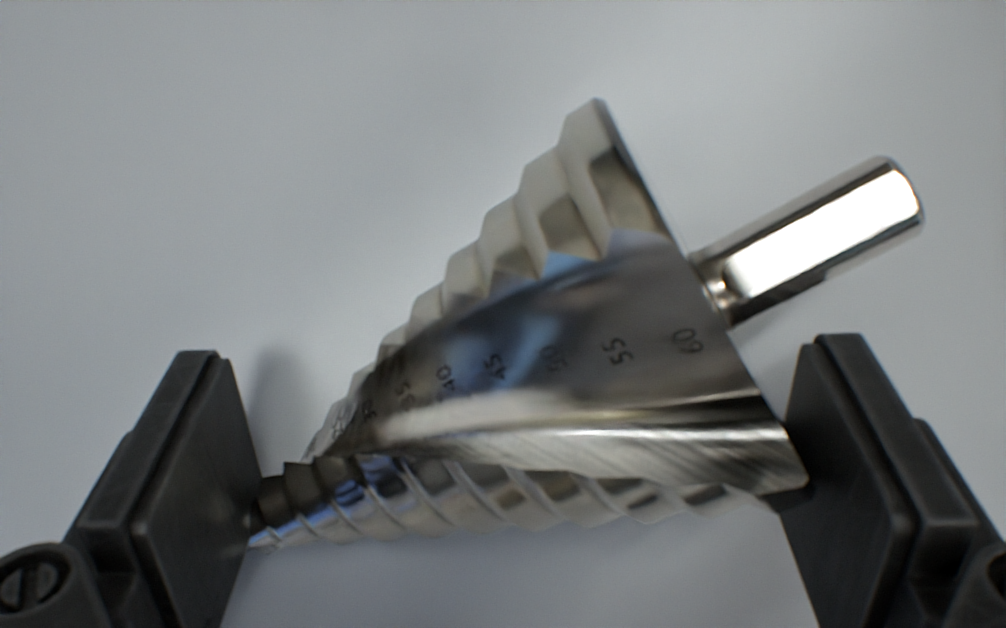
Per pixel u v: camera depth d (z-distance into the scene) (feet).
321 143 0.479
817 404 0.376
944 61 0.443
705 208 0.460
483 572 0.485
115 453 0.399
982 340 0.449
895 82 0.446
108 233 0.496
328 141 0.479
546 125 0.466
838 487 0.353
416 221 0.476
